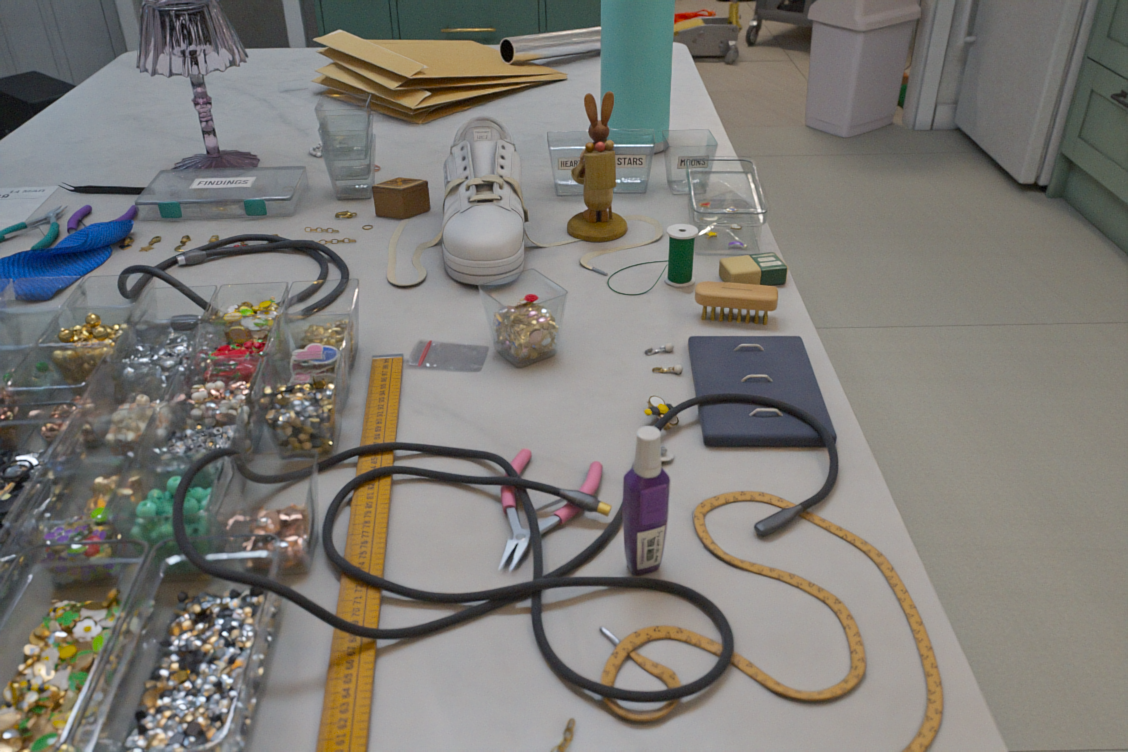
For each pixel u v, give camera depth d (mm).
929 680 544
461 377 816
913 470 1911
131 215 1094
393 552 638
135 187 1162
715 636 575
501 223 945
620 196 1143
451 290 948
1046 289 2538
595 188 989
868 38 3345
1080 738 1393
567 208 1115
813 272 2636
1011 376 2191
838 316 2431
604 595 604
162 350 765
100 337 760
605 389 798
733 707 532
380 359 830
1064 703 1444
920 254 2721
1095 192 2853
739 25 4385
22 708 521
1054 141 2965
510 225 950
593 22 2876
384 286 957
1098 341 2315
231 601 587
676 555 633
